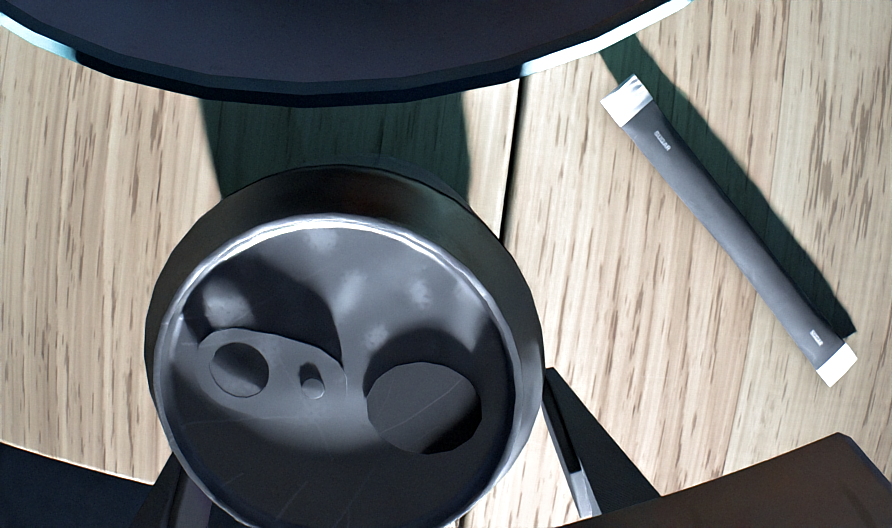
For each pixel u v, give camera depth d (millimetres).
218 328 134
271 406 131
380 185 147
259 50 180
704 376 253
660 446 250
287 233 137
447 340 136
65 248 244
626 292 255
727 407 252
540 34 177
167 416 129
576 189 257
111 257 245
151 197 248
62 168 247
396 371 134
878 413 255
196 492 145
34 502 902
